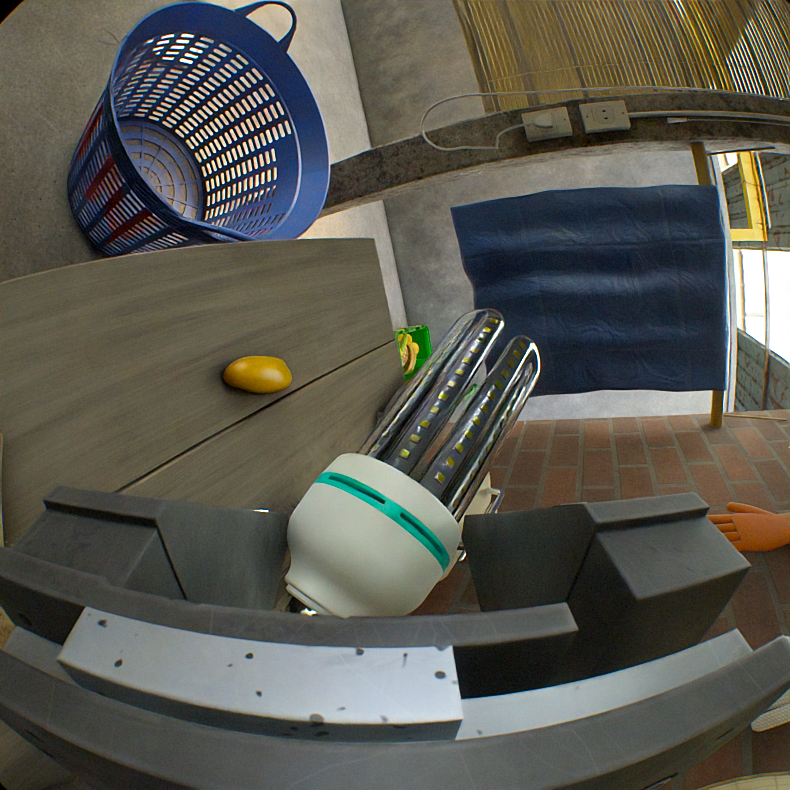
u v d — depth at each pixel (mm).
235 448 387
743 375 3407
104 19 609
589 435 1072
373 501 122
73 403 235
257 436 416
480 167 954
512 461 1034
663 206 782
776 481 621
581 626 54
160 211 617
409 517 122
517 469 988
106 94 452
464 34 796
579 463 943
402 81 1970
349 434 576
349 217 1991
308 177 1040
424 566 122
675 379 920
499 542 100
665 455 867
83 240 788
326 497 127
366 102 2108
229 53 761
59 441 223
